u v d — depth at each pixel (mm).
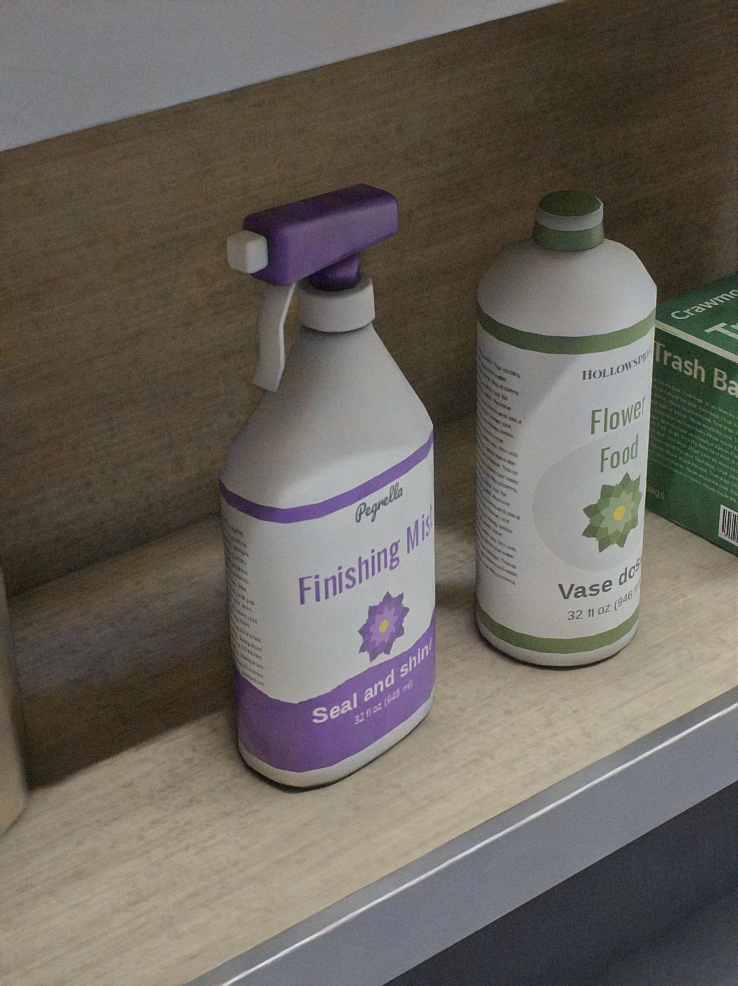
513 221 1172
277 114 1032
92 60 554
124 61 561
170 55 570
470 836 825
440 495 1125
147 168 995
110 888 846
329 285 813
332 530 832
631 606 975
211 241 1038
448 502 1118
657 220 1252
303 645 854
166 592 1044
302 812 887
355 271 815
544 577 946
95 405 1034
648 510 1105
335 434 821
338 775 898
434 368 1181
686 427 1057
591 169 1196
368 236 811
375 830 875
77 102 557
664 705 949
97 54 554
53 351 1004
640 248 1252
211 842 870
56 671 985
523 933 1140
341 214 795
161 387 1057
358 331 823
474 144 1127
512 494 931
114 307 1017
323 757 889
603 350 884
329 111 1052
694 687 961
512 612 965
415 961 824
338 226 794
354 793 897
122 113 567
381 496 846
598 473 917
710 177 1267
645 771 874
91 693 968
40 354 1000
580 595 951
